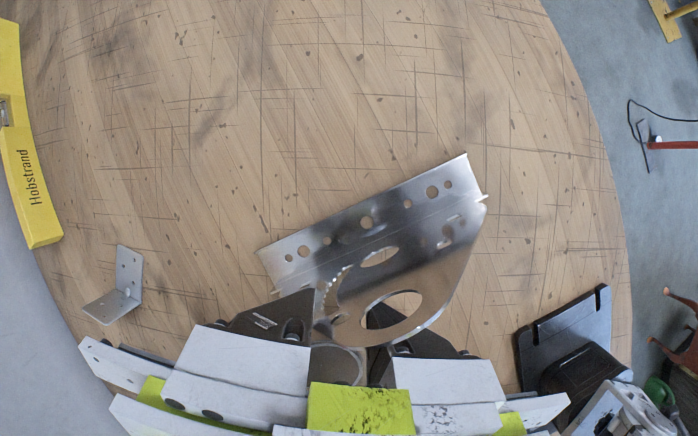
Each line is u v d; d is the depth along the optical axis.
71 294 0.280
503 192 0.236
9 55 0.211
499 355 0.260
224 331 0.092
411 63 0.224
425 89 0.227
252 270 0.257
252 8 0.221
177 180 0.249
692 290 1.097
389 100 0.230
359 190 0.242
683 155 0.984
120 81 0.236
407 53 0.223
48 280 0.282
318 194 0.244
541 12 0.206
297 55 0.227
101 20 0.225
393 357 0.097
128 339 0.282
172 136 0.243
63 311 0.287
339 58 0.226
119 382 0.081
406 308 0.256
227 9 0.222
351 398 0.069
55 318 0.279
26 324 0.228
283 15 0.222
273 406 0.071
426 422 0.073
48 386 0.216
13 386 0.167
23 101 0.239
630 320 0.248
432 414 0.076
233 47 0.228
